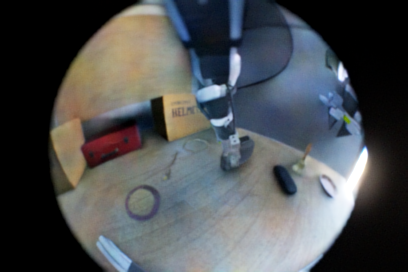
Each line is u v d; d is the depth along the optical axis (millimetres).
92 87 279
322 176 220
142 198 233
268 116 621
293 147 523
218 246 134
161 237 142
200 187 296
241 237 148
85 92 232
